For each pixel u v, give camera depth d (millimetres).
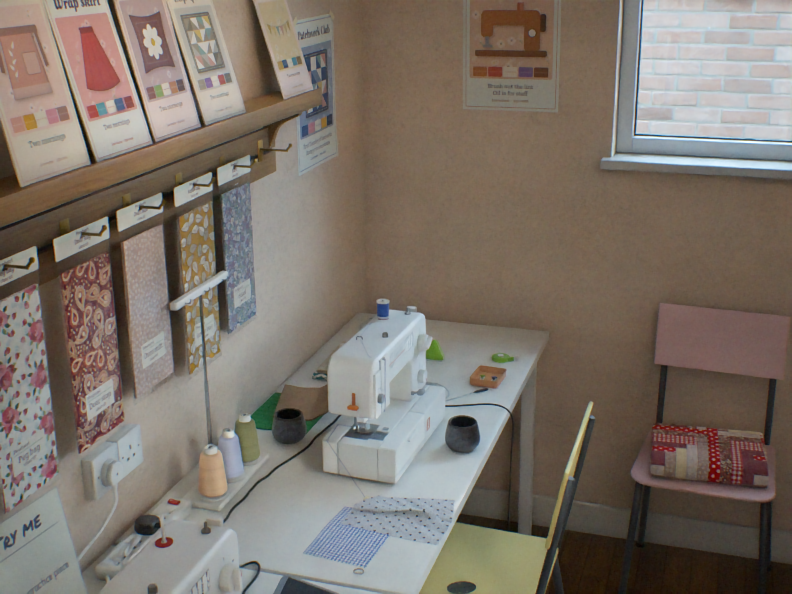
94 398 1976
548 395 3520
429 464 2499
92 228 1930
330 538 2191
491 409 2791
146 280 2132
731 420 3355
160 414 2335
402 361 2523
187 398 2449
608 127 3213
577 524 3604
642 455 3146
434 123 3374
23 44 1734
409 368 2598
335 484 2410
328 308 3279
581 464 2590
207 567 1602
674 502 3492
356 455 2409
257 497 2356
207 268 2366
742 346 3198
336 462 2433
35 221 1829
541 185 3326
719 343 3220
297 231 2993
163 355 2222
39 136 1740
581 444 2547
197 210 2299
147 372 2165
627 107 3262
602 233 3310
